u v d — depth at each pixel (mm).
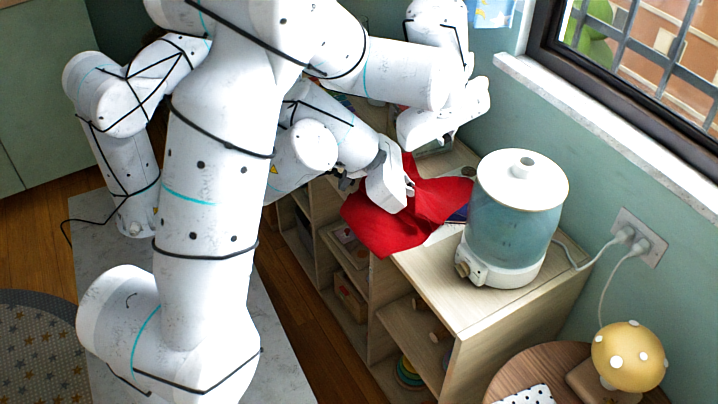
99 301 568
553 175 887
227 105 450
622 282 1016
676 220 849
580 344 1017
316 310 1746
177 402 531
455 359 969
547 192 858
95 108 900
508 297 984
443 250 1070
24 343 1625
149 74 954
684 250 853
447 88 824
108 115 912
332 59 680
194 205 476
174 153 472
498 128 1205
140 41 2381
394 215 1123
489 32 1109
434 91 775
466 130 1321
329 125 957
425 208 1095
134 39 2359
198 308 510
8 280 1818
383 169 1016
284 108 942
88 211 1265
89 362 964
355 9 1600
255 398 921
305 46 474
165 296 513
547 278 1015
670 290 909
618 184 943
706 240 805
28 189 2184
